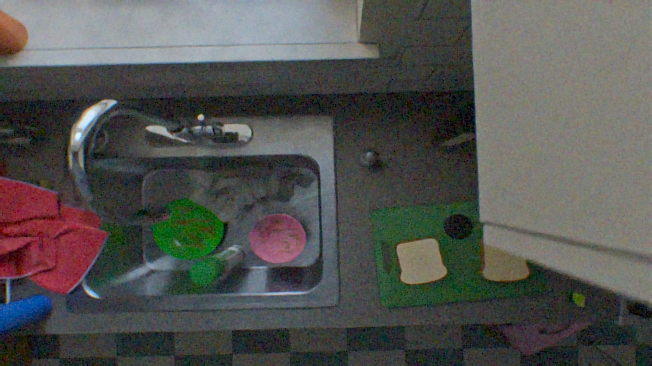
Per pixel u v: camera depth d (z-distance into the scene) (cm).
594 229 12.6
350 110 70.5
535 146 16.2
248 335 160.0
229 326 69.4
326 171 70.0
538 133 15.9
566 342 160.0
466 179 70.2
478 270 68.7
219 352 159.8
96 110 39.3
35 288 69.6
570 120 13.7
